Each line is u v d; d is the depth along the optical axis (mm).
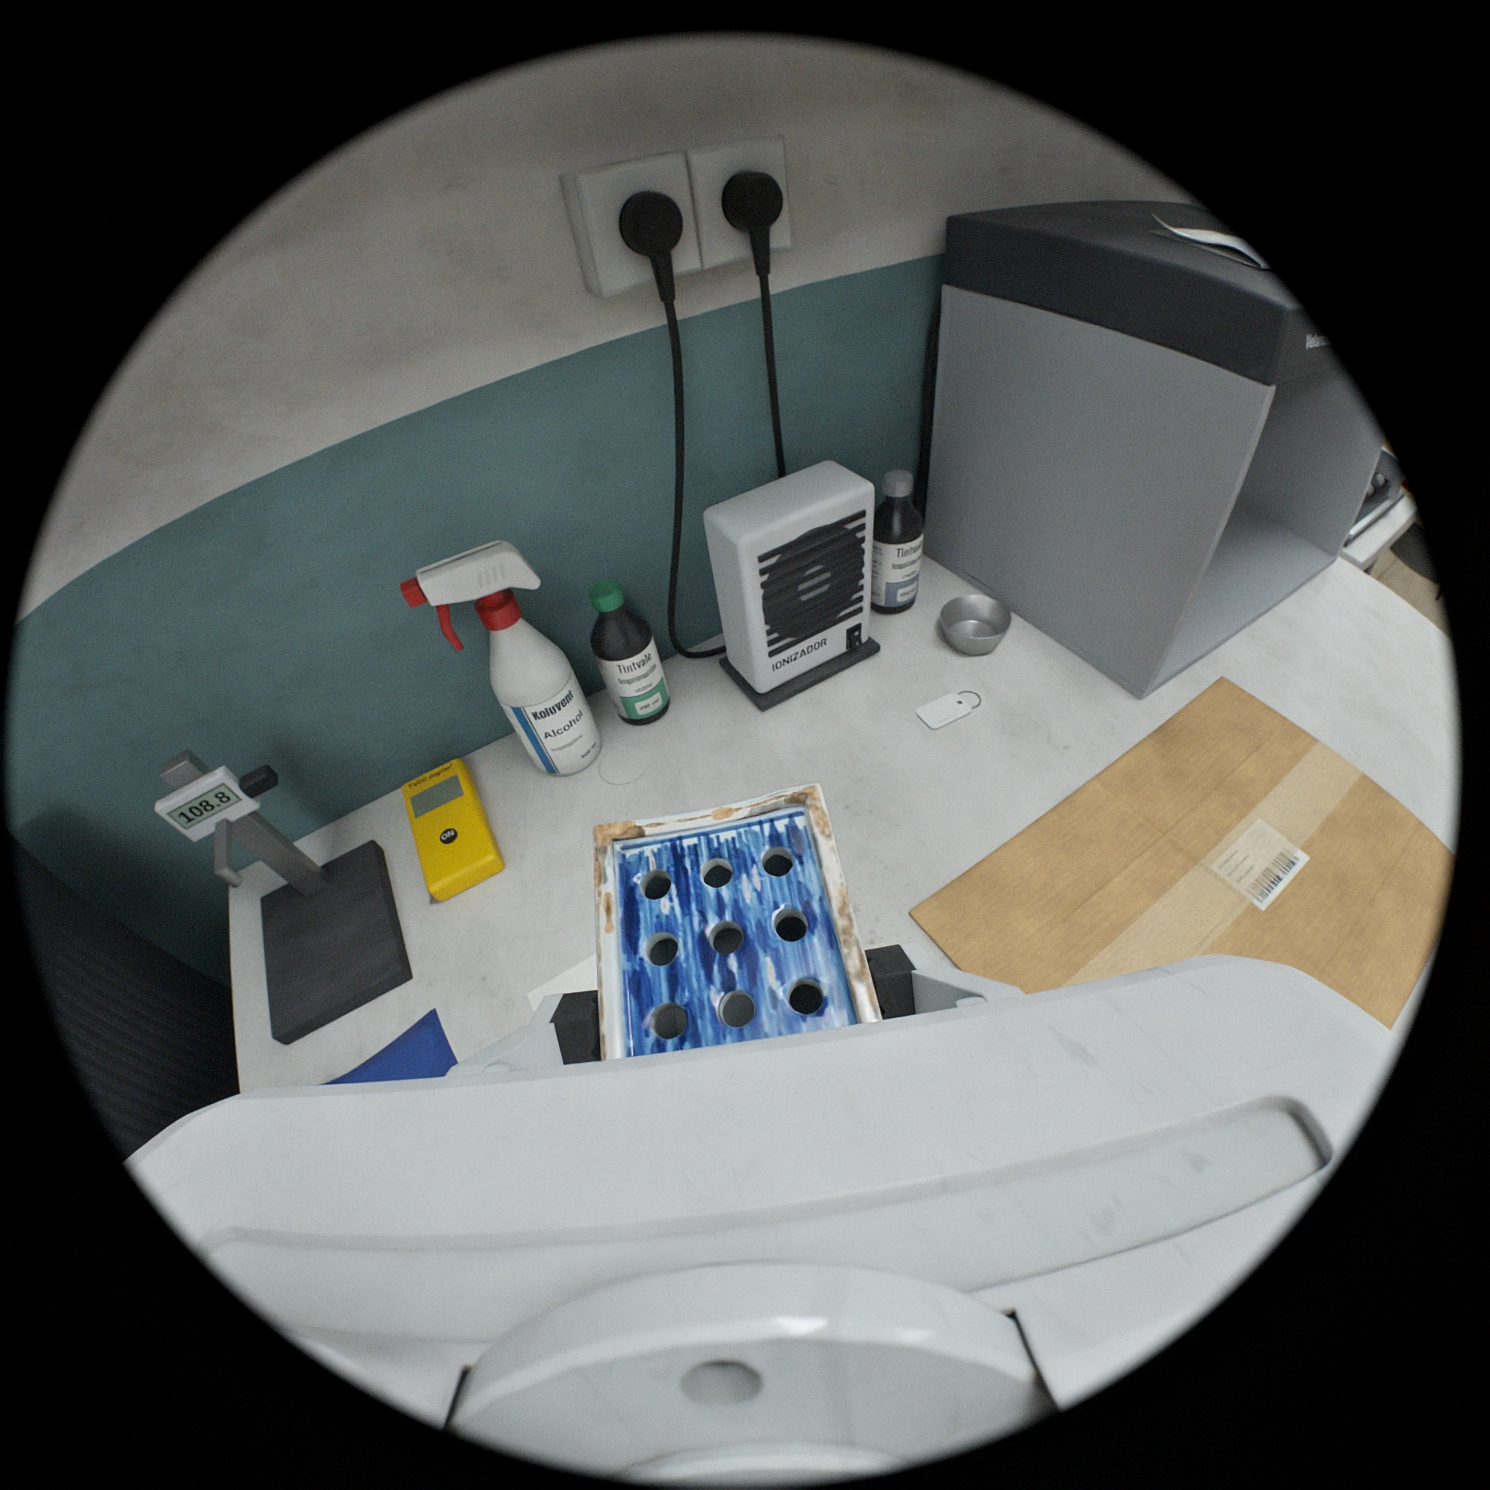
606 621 563
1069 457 526
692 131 397
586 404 498
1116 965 430
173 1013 495
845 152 453
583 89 346
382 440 439
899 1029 101
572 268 427
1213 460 415
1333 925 417
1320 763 506
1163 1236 57
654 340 490
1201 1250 51
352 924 517
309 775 581
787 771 586
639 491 572
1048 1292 52
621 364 491
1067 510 556
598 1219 71
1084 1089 79
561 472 525
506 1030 464
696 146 399
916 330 599
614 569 611
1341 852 451
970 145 489
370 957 495
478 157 350
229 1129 92
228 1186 78
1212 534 444
